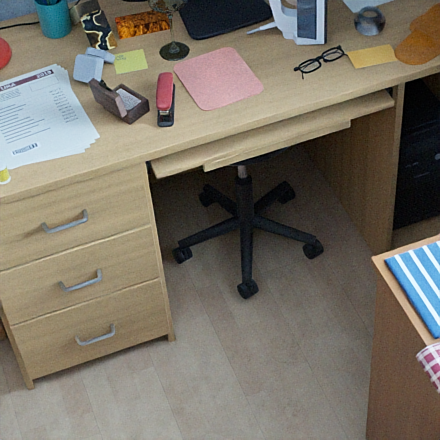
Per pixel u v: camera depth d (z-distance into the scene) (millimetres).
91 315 2577
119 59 2466
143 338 2719
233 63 2421
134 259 2488
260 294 2895
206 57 2444
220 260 2990
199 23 2519
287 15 2428
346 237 3017
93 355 2693
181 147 2266
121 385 2721
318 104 2325
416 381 1970
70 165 2230
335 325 2805
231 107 2322
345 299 2863
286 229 2930
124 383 2724
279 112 2301
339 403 2638
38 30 2568
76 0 2678
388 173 2655
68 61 2475
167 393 2694
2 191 2190
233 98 2337
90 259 2432
